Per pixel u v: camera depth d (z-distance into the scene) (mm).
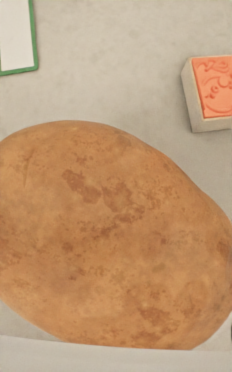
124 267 124
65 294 125
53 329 134
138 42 203
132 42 203
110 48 202
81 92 197
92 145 130
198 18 208
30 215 122
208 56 184
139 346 132
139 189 128
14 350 51
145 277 126
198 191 141
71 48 201
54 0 205
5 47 197
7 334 178
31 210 122
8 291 132
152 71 201
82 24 203
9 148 131
